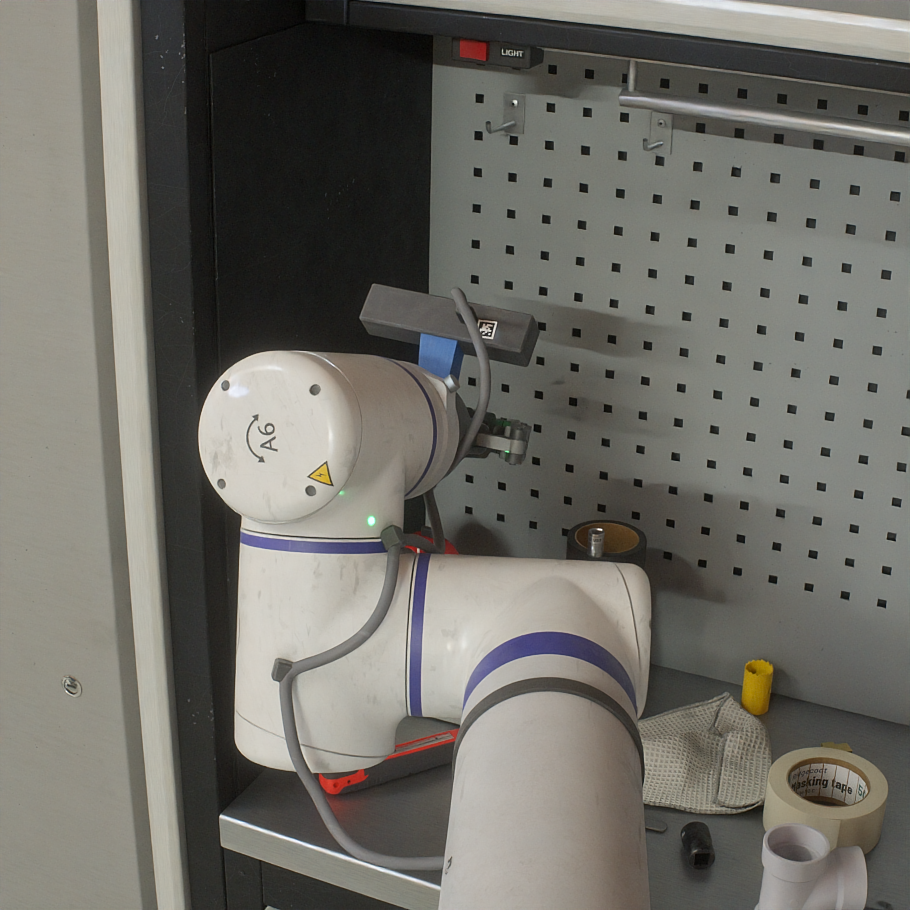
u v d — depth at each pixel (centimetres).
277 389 93.6
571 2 128.6
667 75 154.5
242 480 94.3
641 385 167.0
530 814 74.6
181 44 124.4
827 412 162.8
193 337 133.7
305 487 93.0
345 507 96.5
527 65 136.1
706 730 163.5
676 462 168.4
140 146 129.1
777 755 162.8
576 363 169.2
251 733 98.1
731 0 123.5
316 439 92.8
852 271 153.7
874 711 168.8
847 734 166.3
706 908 141.3
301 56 140.2
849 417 158.9
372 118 154.5
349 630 96.6
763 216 155.5
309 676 96.6
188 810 153.7
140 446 138.7
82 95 130.1
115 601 148.1
